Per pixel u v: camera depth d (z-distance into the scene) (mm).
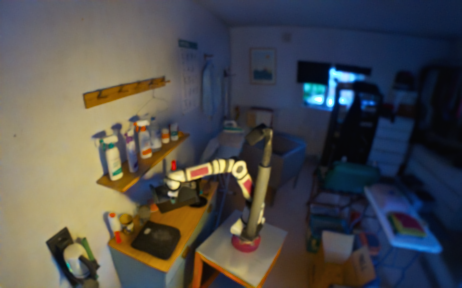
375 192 1142
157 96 1444
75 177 924
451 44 1110
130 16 1065
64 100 815
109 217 1071
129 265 1132
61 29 728
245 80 3581
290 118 3340
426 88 1449
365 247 1043
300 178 2768
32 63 660
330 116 2768
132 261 1086
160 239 1080
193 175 761
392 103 1959
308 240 1700
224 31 3008
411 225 706
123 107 1149
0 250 624
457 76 932
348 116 2269
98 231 1104
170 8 1432
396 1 811
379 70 2045
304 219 1993
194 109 2113
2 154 620
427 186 1439
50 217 823
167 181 752
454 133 1067
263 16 2283
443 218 1069
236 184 2881
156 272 995
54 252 828
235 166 770
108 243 1158
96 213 1074
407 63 1688
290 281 1361
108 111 1052
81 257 777
